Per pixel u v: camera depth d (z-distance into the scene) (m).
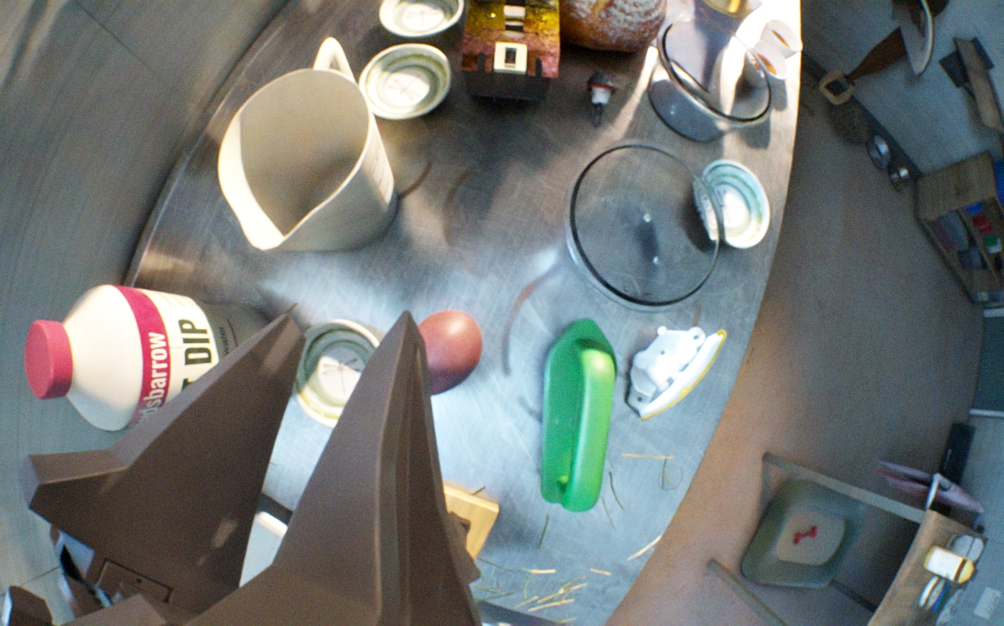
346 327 0.317
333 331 0.322
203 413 0.067
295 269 0.339
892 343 1.321
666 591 1.183
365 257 0.343
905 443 1.284
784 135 0.379
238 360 0.077
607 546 0.330
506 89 0.327
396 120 0.356
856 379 1.292
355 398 0.059
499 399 0.338
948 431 1.311
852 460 1.260
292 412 0.328
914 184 1.416
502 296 0.346
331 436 0.052
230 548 0.069
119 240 0.237
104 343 0.137
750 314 0.356
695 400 0.346
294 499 0.320
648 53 0.377
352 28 0.364
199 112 0.268
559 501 0.277
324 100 0.252
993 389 1.167
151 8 0.155
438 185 0.352
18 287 0.135
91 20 0.111
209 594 0.060
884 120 1.288
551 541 0.328
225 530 0.069
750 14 0.394
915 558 0.420
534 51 0.264
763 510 1.225
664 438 0.341
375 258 0.344
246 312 0.297
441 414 0.335
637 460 0.338
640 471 0.338
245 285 0.336
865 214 1.369
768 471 1.240
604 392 0.259
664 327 0.323
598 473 0.255
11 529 0.109
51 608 0.131
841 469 1.254
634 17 0.310
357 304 0.339
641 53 0.377
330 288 0.339
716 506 1.220
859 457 1.263
